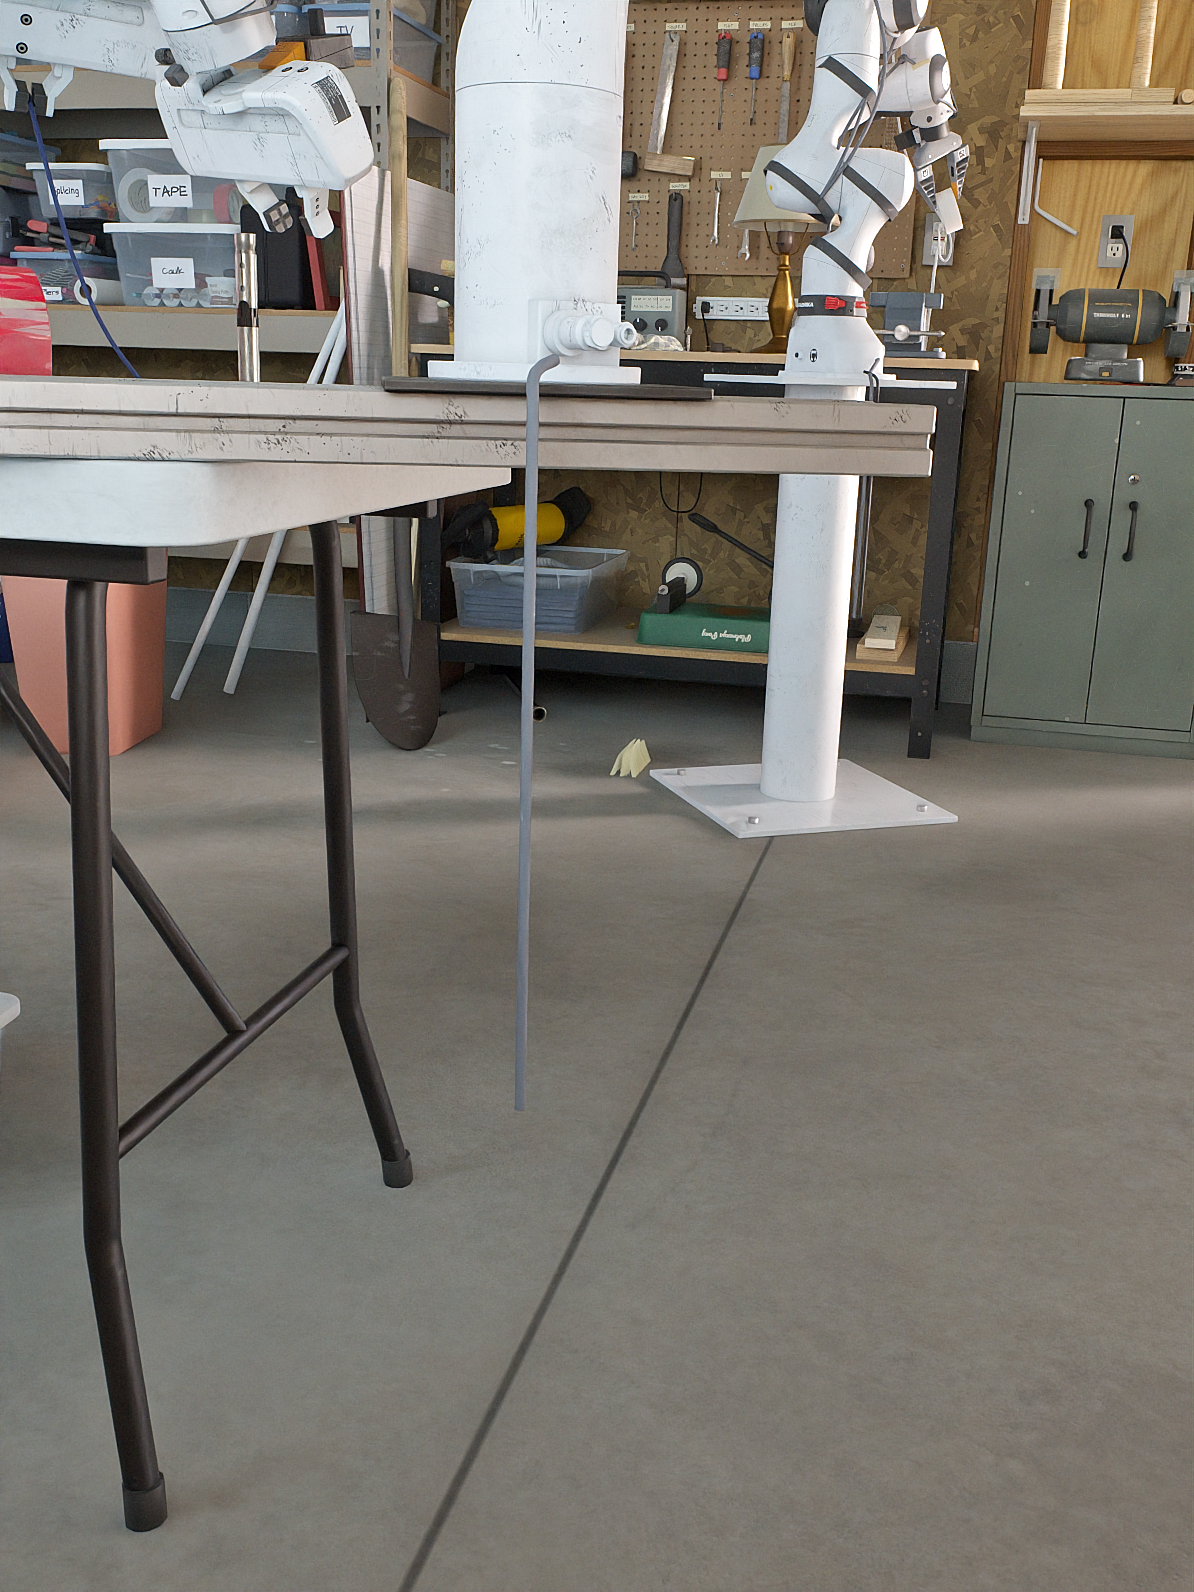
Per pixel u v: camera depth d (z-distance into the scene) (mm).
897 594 3886
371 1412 1197
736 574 3973
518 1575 1039
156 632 3262
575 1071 1790
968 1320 1338
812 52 3586
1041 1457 1170
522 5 805
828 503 2756
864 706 3843
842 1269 1409
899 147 3251
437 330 3766
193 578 4357
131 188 3662
